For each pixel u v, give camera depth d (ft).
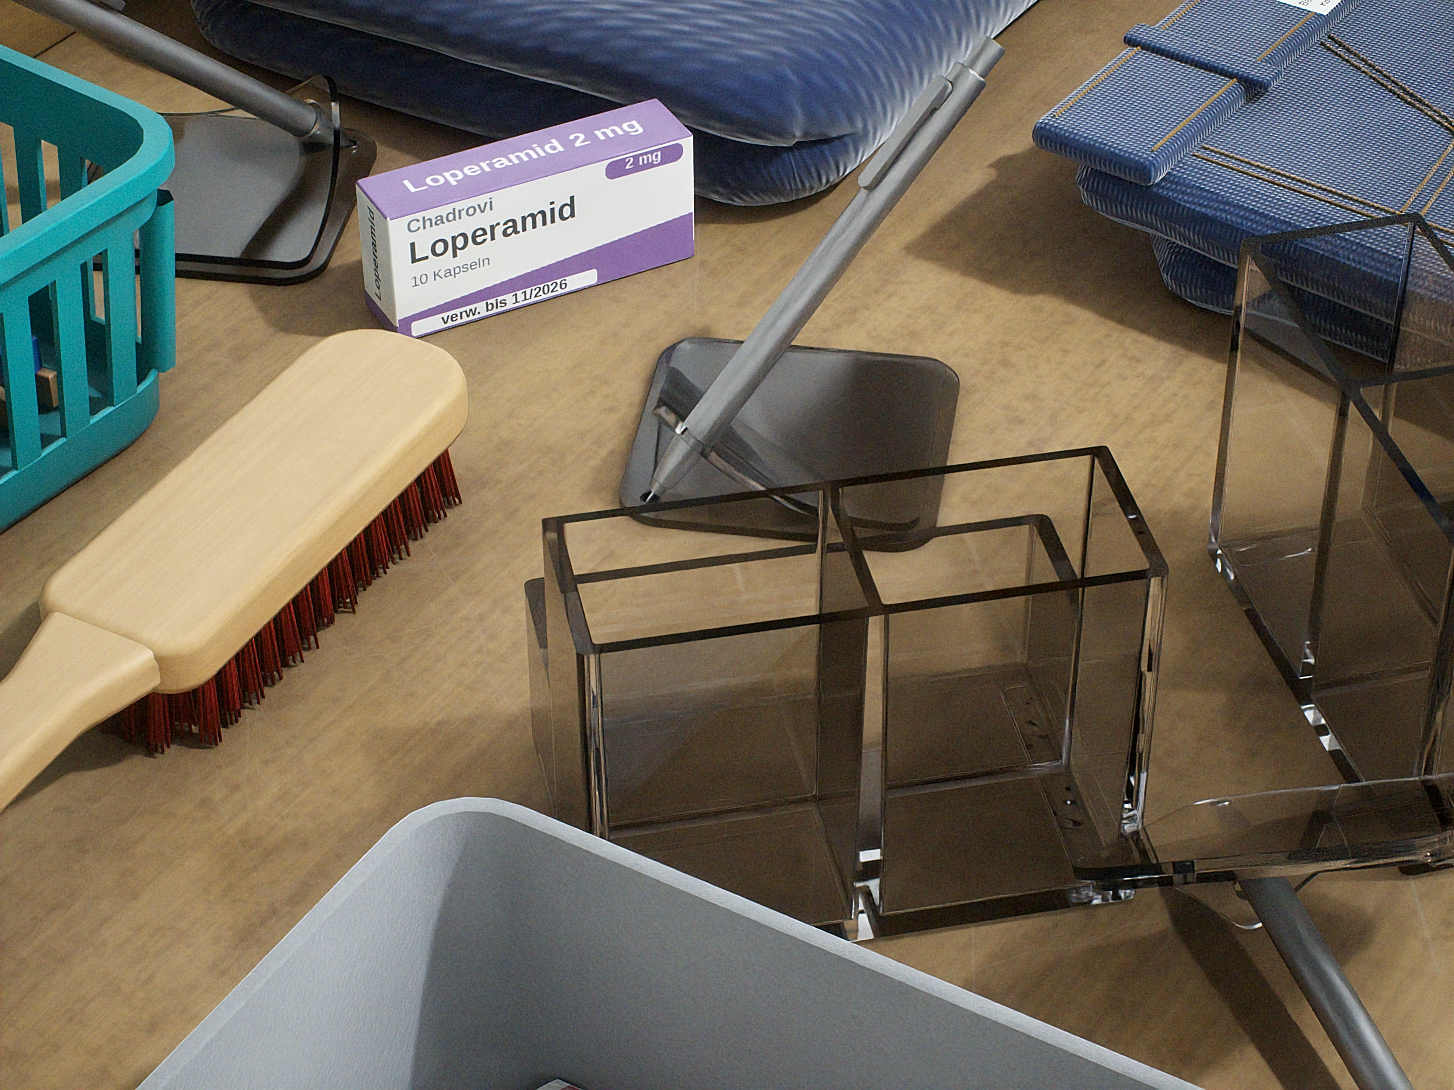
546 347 2.849
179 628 2.355
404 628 2.549
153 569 2.409
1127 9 3.315
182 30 3.291
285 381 2.596
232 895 2.317
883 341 2.854
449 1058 2.152
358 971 2.028
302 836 2.365
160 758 2.431
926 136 2.622
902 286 2.921
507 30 2.996
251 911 2.304
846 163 2.979
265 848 2.355
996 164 3.082
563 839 2.033
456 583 2.592
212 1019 1.910
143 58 2.892
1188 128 2.839
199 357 2.839
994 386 2.800
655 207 2.903
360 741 2.445
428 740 2.446
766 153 2.955
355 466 2.507
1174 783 2.405
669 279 2.932
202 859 2.346
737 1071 2.055
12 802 2.394
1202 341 2.851
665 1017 2.065
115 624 2.361
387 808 2.387
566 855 2.039
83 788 2.406
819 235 2.987
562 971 2.096
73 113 2.667
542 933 2.088
